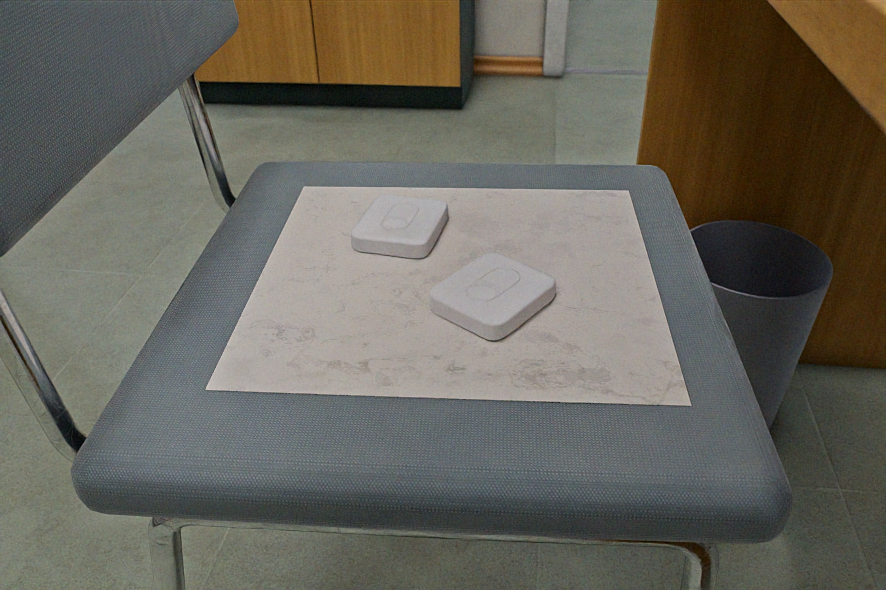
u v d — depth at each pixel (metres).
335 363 0.503
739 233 1.059
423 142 1.971
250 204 0.696
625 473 0.419
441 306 0.536
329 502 0.426
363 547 0.936
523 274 0.558
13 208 0.369
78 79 0.433
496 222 0.656
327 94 2.188
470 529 0.430
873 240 1.064
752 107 0.982
